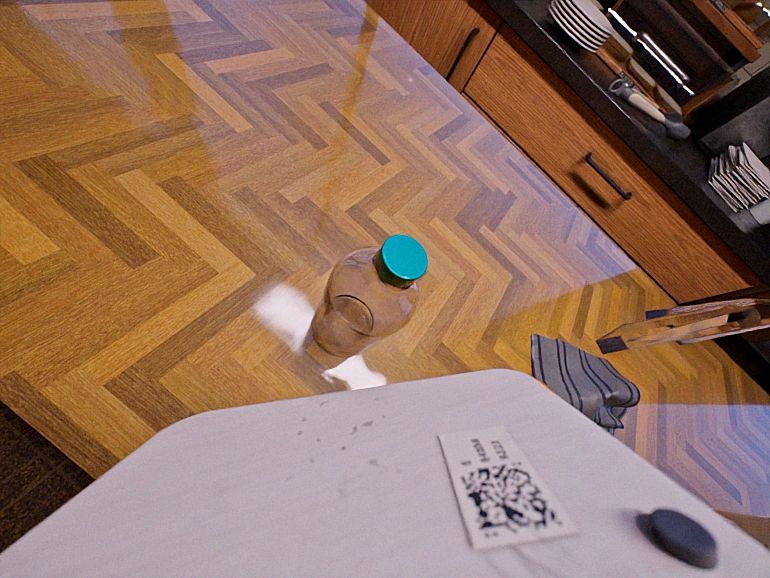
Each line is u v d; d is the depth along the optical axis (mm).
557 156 786
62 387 205
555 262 532
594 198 799
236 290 280
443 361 346
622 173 725
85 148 274
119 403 214
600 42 666
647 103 657
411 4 759
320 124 420
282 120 392
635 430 439
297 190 357
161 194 287
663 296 662
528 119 770
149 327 240
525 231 532
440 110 579
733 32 762
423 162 487
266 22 462
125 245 256
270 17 471
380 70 546
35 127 264
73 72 299
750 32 752
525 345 414
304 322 295
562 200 644
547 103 723
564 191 843
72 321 221
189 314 255
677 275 800
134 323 236
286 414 54
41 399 198
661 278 830
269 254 308
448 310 380
